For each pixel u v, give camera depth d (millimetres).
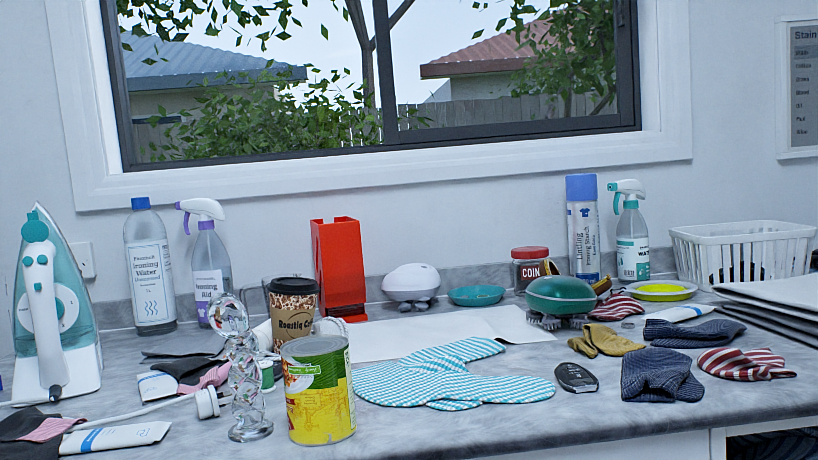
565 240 1377
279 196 1305
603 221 1381
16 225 1260
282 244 1317
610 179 1372
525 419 691
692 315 1008
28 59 1228
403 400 761
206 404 756
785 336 898
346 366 679
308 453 657
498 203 1353
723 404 696
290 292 954
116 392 895
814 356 810
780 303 903
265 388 840
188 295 1288
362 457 656
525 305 1203
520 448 673
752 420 697
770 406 697
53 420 756
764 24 1368
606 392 748
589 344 900
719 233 1316
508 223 1360
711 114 1378
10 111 1236
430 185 1334
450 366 838
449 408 730
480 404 743
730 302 1073
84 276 1262
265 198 1303
